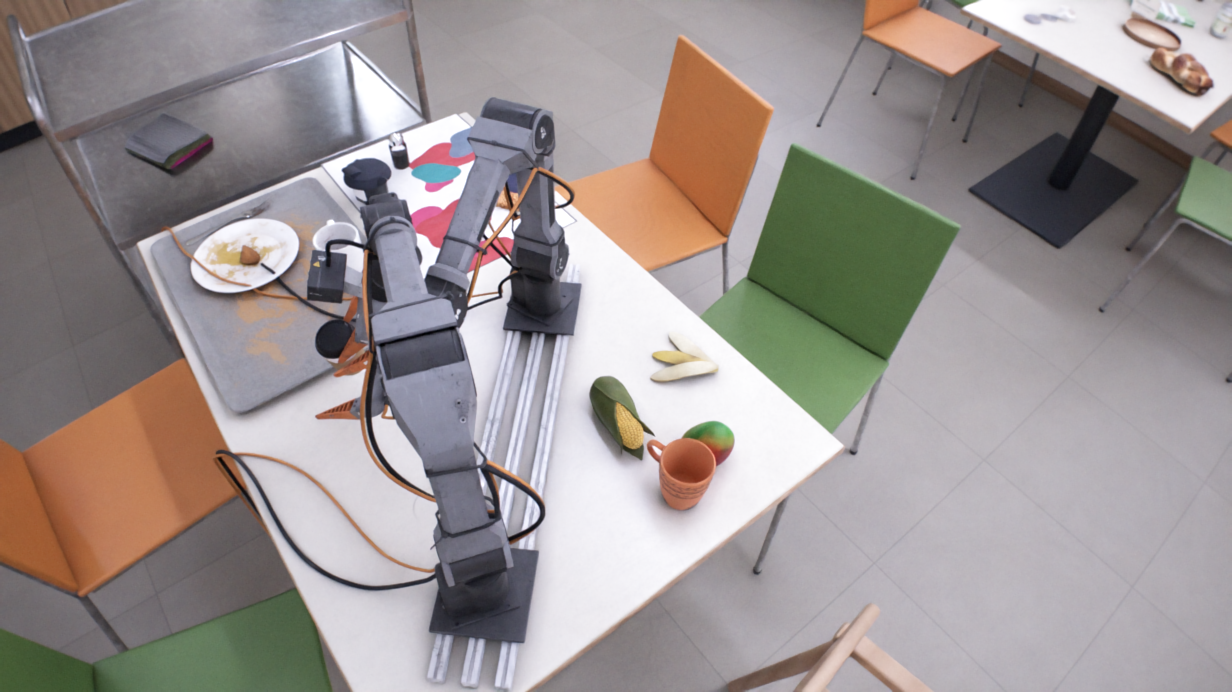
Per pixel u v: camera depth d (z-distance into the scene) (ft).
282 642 3.930
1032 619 5.582
